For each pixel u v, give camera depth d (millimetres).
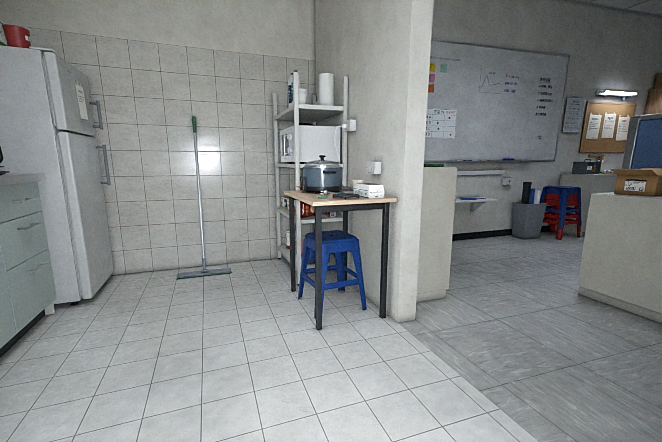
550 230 4303
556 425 1186
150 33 2521
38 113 1914
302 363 1528
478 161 3666
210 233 2919
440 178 2069
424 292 2187
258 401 1292
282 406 1265
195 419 1208
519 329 1839
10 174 1715
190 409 1256
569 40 3881
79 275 2131
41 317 1994
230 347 1662
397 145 1787
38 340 1754
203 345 1682
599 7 3938
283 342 1703
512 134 3840
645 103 4496
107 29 2433
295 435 1134
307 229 3218
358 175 2266
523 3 3584
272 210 3068
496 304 2152
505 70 3648
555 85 3919
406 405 1270
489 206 3935
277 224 3063
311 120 2913
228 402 1288
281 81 2894
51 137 1951
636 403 1301
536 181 4111
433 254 2156
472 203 3831
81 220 2079
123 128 2568
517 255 3251
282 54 2858
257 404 1276
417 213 1819
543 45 3772
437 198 2089
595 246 2185
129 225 2698
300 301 2195
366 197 1804
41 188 1978
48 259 1986
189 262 2904
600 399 1317
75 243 2084
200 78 2682
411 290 1899
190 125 2717
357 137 2243
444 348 1650
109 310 2087
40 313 1985
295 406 1265
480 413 1234
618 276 2079
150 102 2597
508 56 3628
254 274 2720
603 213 2130
